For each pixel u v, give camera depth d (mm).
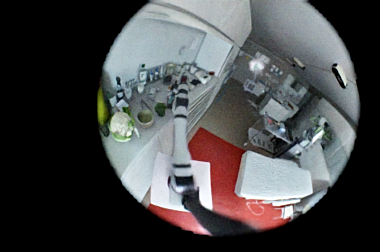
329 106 2110
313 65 1721
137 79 630
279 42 2164
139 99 569
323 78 1772
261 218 724
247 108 3468
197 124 1932
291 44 1688
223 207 845
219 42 1342
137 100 550
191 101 892
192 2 192
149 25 384
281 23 1059
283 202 625
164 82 892
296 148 1712
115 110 352
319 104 2687
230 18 551
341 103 1525
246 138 2277
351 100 781
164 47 753
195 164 540
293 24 841
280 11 718
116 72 333
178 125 296
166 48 791
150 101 628
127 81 505
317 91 3561
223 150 1739
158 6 113
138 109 510
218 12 379
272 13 897
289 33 1232
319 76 1962
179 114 314
